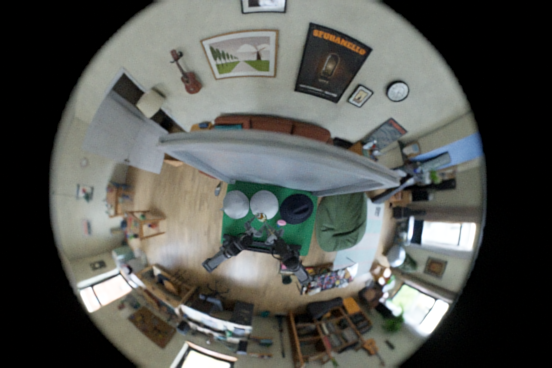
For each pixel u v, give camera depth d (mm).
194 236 1879
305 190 1038
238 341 795
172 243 1844
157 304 762
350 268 1424
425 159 572
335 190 701
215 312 1488
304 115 1234
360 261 1791
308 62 506
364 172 238
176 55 299
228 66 599
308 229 1020
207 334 793
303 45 363
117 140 700
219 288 1744
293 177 619
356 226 1430
